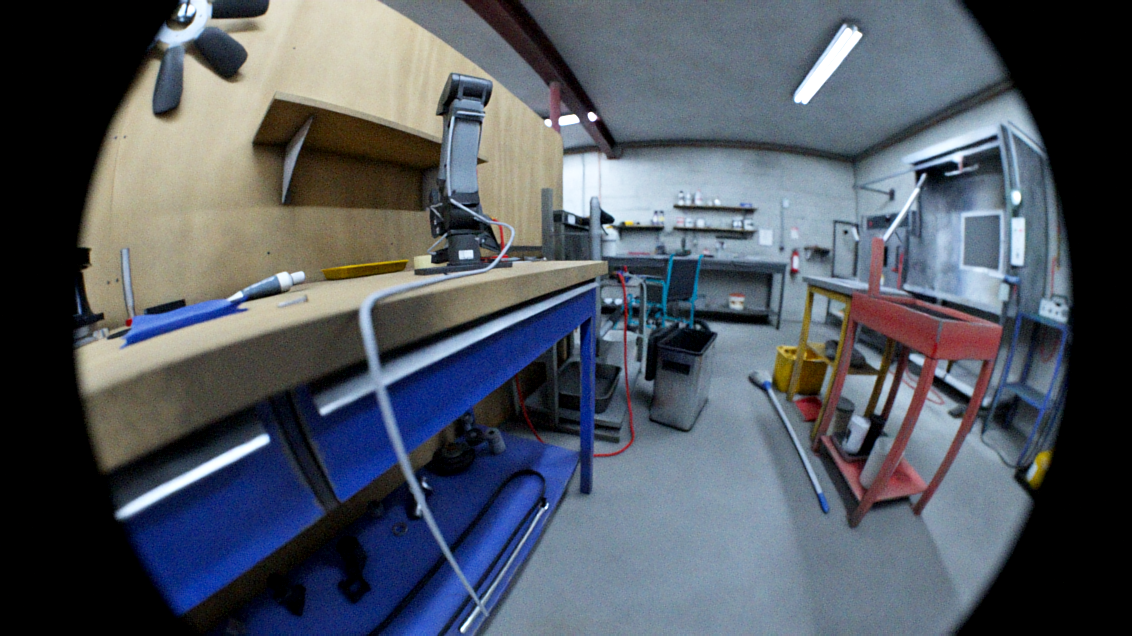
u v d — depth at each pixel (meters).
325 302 0.177
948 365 0.412
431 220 0.604
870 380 1.492
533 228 1.700
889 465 0.453
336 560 0.389
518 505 0.714
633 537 0.755
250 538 0.066
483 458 0.919
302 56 0.318
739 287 3.680
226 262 0.309
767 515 0.727
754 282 3.585
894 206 1.850
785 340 2.664
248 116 0.264
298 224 0.477
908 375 1.330
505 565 0.494
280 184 0.405
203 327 0.092
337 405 0.141
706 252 3.588
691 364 1.267
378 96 0.596
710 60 1.596
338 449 0.154
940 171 0.903
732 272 3.675
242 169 0.299
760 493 0.842
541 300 0.465
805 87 1.471
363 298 0.189
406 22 0.560
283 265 0.454
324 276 0.572
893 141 1.566
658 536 0.747
